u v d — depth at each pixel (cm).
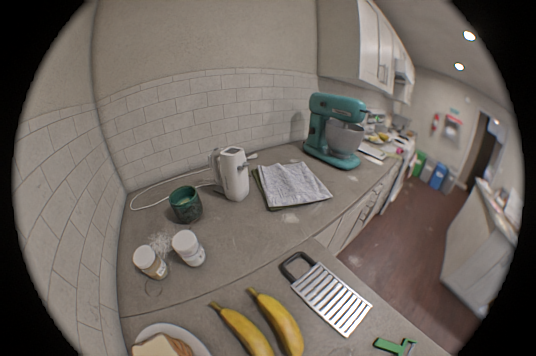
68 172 16.4
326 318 22.6
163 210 50.3
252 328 20.3
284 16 54.5
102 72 26.3
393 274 96.9
